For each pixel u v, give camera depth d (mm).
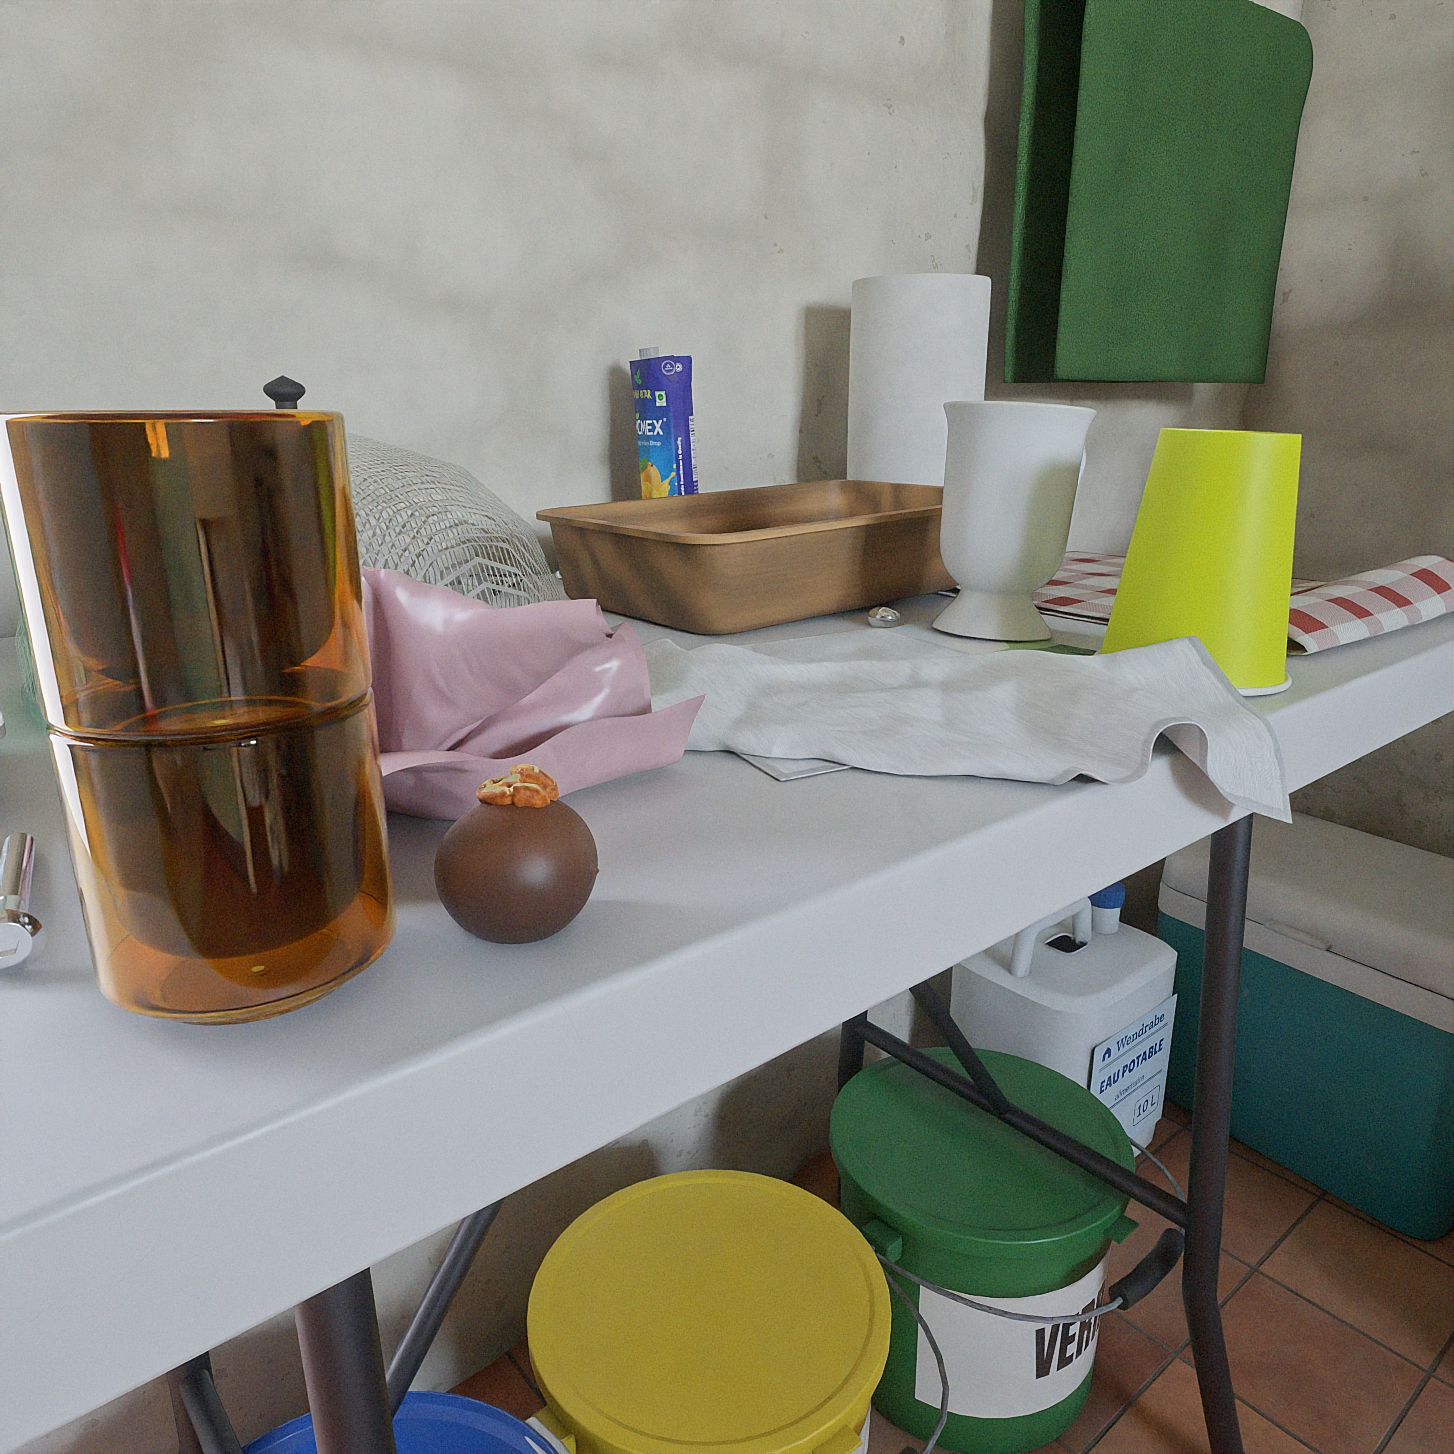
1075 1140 899
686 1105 1103
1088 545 1352
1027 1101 999
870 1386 716
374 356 734
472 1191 239
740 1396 706
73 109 605
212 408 679
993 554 574
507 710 365
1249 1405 966
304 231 692
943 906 334
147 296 643
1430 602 637
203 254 658
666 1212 865
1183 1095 1355
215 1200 201
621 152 825
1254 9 1143
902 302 862
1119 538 1393
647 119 830
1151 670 484
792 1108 1215
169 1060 223
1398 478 1411
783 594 630
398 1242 230
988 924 353
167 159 637
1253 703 479
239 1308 209
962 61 1039
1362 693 524
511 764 315
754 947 282
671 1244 832
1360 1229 1168
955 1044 861
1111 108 1006
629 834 337
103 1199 188
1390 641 598
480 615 323
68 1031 234
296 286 695
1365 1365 1006
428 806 336
